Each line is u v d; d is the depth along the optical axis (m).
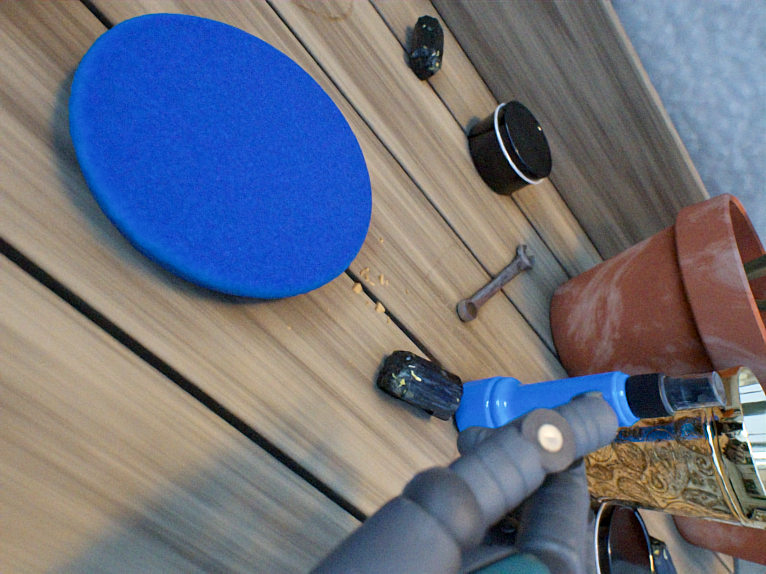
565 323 0.418
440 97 0.413
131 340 0.191
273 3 0.297
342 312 0.266
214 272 0.192
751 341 0.299
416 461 0.273
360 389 0.259
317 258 0.231
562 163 0.507
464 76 0.453
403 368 0.259
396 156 0.344
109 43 0.188
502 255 0.409
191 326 0.204
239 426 0.217
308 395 0.235
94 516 0.162
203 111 0.209
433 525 0.101
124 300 0.188
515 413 0.279
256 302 0.229
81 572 0.156
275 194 0.224
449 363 0.318
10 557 0.145
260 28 0.282
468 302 0.342
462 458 0.117
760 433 0.296
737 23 0.391
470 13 0.438
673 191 0.482
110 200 0.173
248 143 0.221
